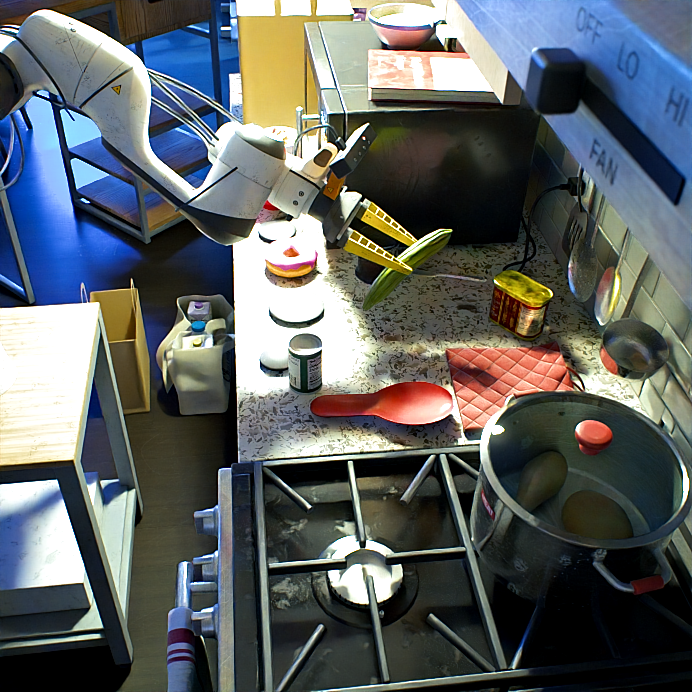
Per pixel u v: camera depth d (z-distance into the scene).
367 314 1.408
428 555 0.977
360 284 1.479
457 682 0.850
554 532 0.831
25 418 1.459
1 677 1.812
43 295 2.957
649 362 1.166
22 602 1.743
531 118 1.414
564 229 1.509
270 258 1.479
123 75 1.110
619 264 1.167
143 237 3.239
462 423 1.192
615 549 0.820
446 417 1.212
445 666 0.912
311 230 1.624
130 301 2.530
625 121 0.231
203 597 1.988
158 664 1.848
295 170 1.257
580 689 0.847
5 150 3.733
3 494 1.908
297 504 1.040
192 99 3.219
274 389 1.251
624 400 1.251
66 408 1.482
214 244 3.258
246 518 1.049
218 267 3.129
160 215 3.302
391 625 0.951
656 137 0.216
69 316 1.699
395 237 1.334
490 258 1.559
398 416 1.193
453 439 1.176
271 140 1.174
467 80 1.428
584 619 0.963
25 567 1.751
